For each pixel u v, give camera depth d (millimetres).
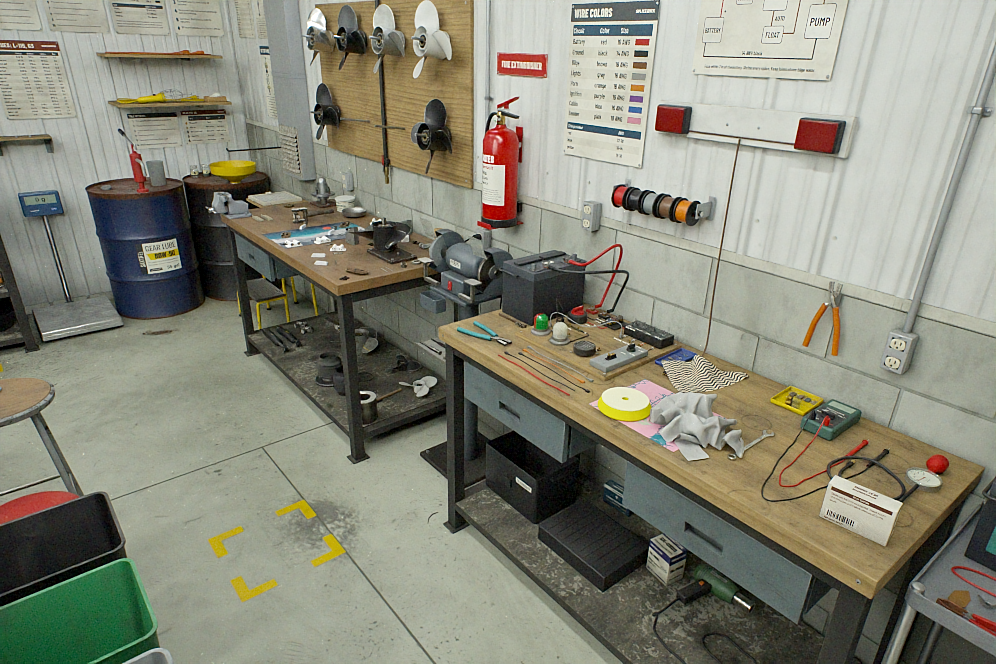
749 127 1811
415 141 2976
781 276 1867
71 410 3398
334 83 3673
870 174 1621
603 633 2008
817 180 1728
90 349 4059
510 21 2476
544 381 1907
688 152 2005
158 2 4408
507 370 2004
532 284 2225
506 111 2618
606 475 2698
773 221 1849
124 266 4342
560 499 2498
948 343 1577
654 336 2113
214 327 4406
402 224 3144
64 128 4323
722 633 2019
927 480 1491
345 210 3711
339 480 2900
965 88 1427
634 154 2165
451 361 2299
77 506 1909
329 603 2267
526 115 2542
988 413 1549
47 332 4091
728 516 1490
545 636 2159
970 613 1274
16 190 4269
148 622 1610
